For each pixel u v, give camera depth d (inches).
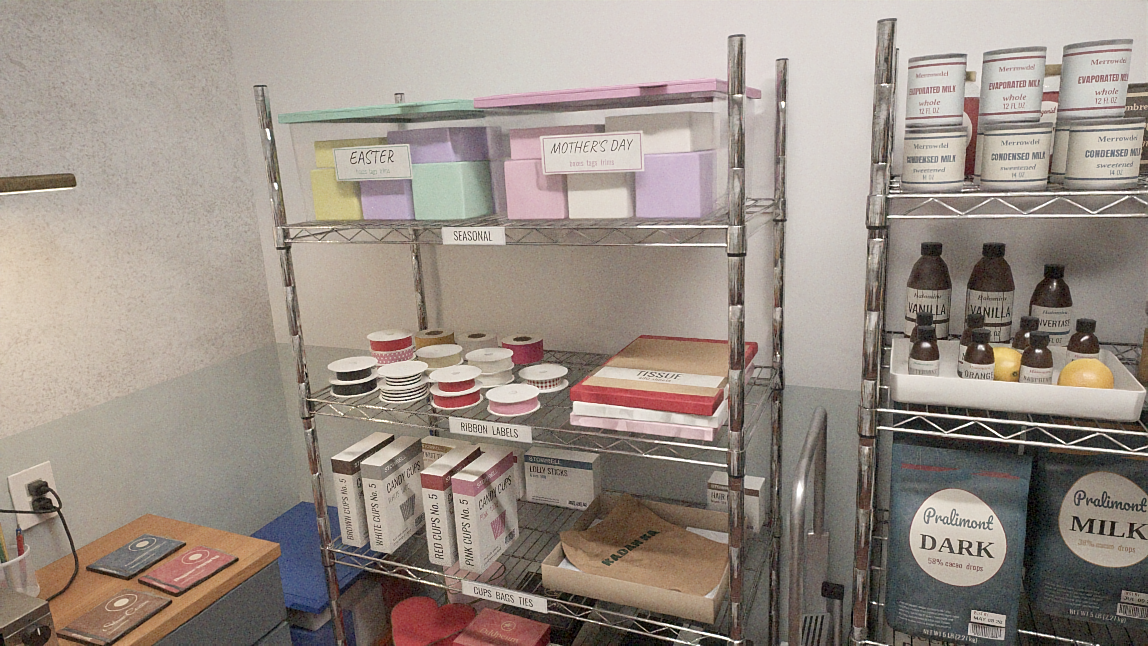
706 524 61.14
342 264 78.02
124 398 68.22
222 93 76.39
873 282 39.38
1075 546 44.12
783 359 59.52
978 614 42.47
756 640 68.64
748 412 63.69
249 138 79.09
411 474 62.67
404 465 61.65
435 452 71.42
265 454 84.02
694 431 46.60
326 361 82.24
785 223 56.92
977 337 40.54
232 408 79.49
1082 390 37.57
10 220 58.75
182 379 73.71
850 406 60.04
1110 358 42.66
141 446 70.01
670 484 68.42
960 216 37.04
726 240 42.20
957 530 42.13
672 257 63.15
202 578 58.69
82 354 64.49
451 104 47.54
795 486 45.74
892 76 36.90
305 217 78.55
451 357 61.12
